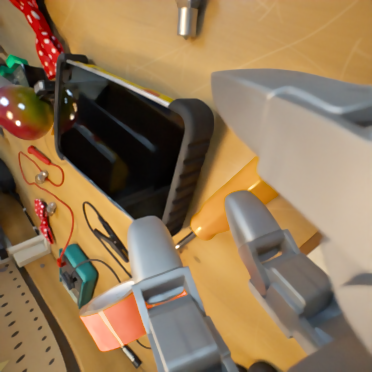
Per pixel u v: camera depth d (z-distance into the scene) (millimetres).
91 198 351
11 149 608
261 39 144
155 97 167
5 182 674
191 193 208
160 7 181
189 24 157
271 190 145
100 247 383
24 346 461
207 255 234
